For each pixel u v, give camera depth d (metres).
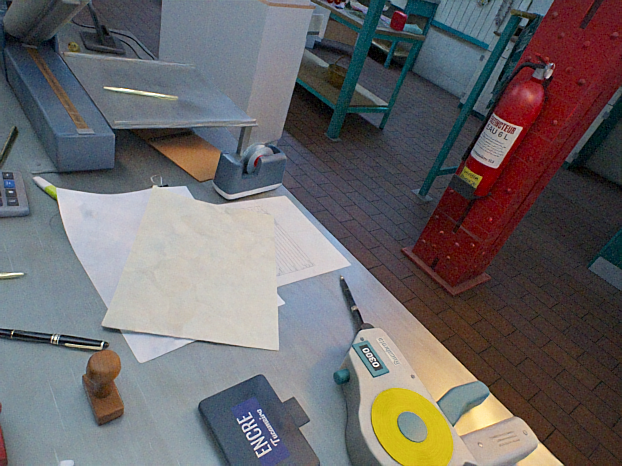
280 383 0.510
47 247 0.573
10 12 0.748
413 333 0.644
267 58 2.274
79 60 0.881
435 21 5.755
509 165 1.913
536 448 0.504
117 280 0.561
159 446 0.419
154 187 0.717
